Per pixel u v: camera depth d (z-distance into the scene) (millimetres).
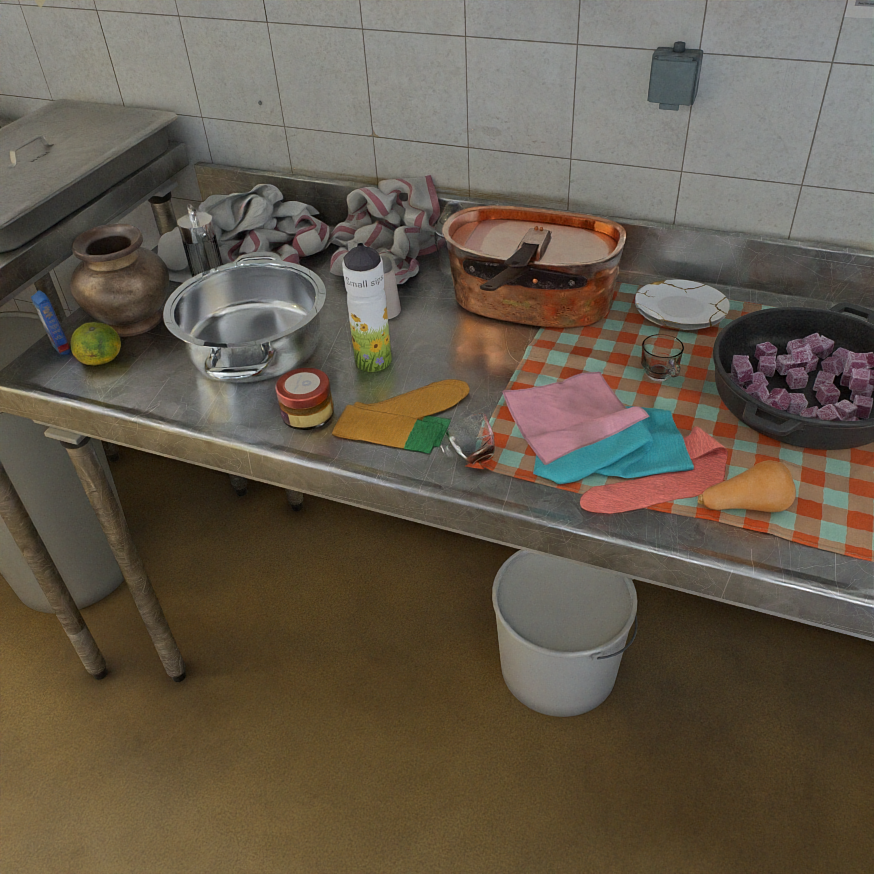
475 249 1479
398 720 1932
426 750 1875
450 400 1349
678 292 1532
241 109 1762
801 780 1785
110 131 1734
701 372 1379
